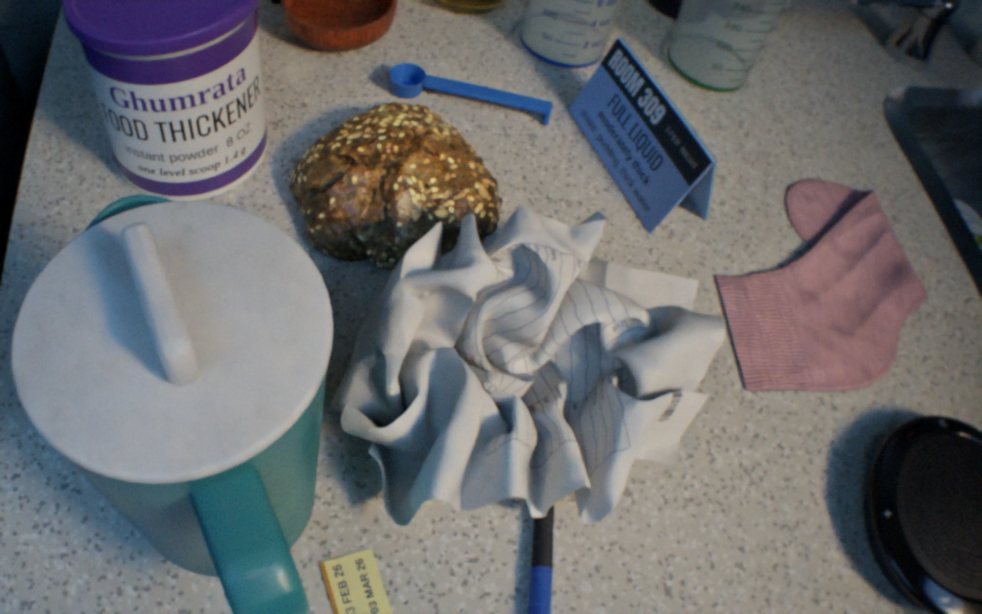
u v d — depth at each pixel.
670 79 0.521
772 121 0.503
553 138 0.490
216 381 0.232
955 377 0.405
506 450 0.338
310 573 0.361
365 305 0.430
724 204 0.465
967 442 0.356
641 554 0.362
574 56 0.508
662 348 0.359
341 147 0.434
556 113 0.501
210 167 0.444
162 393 0.230
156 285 0.222
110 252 0.256
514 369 0.391
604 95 0.469
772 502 0.372
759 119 0.504
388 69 0.520
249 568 0.224
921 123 0.536
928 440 0.358
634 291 0.413
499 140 0.488
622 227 0.455
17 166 0.680
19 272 0.444
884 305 0.425
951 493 0.337
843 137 0.499
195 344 0.237
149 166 0.440
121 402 0.229
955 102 0.523
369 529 0.371
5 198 0.648
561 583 0.357
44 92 0.517
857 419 0.393
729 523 0.368
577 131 0.493
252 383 0.232
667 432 0.382
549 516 0.363
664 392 0.377
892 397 0.399
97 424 0.227
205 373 0.233
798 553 0.359
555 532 0.369
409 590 0.357
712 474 0.380
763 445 0.387
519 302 0.362
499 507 0.375
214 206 0.266
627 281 0.413
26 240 0.455
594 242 0.369
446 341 0.388
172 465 0.222
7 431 0.396
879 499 0.346
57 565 0.363
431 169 0.430
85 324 0.241
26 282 0.440
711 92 0.515
